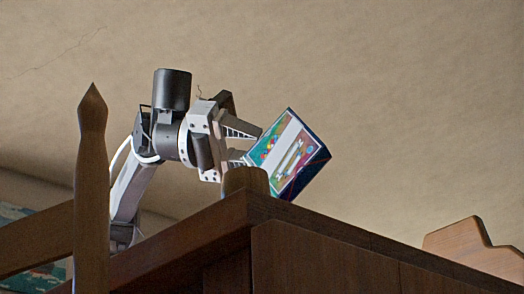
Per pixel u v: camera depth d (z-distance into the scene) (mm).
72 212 973
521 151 5604
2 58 4368
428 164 5675
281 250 846
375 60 4602
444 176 5842
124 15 4137
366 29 4360
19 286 5199
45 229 995
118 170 5466
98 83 4616
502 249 1702
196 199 5894
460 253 1767
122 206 1797
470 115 5165
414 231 6616
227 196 899
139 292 1019
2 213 5222
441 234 1811
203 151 1517
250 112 4971
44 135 5040
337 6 4185
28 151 5187
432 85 4851
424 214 6356
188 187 5732
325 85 4779
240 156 1525
